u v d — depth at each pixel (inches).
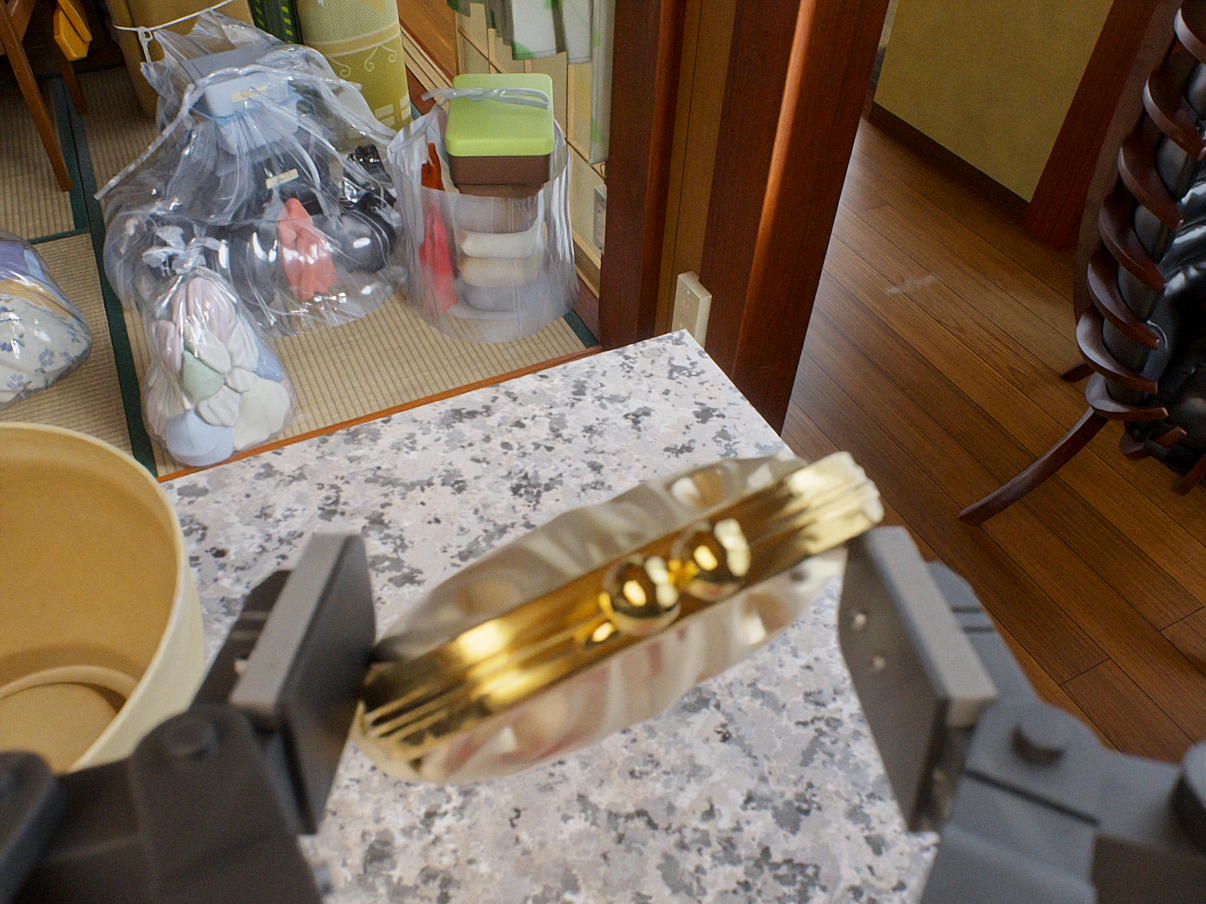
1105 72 72.39
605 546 5.16
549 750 5.67
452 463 17.44
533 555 5.40
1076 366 68.03
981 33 82.00
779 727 13.76
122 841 3.45
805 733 13.70
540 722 5.33
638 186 57.14
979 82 83.88
